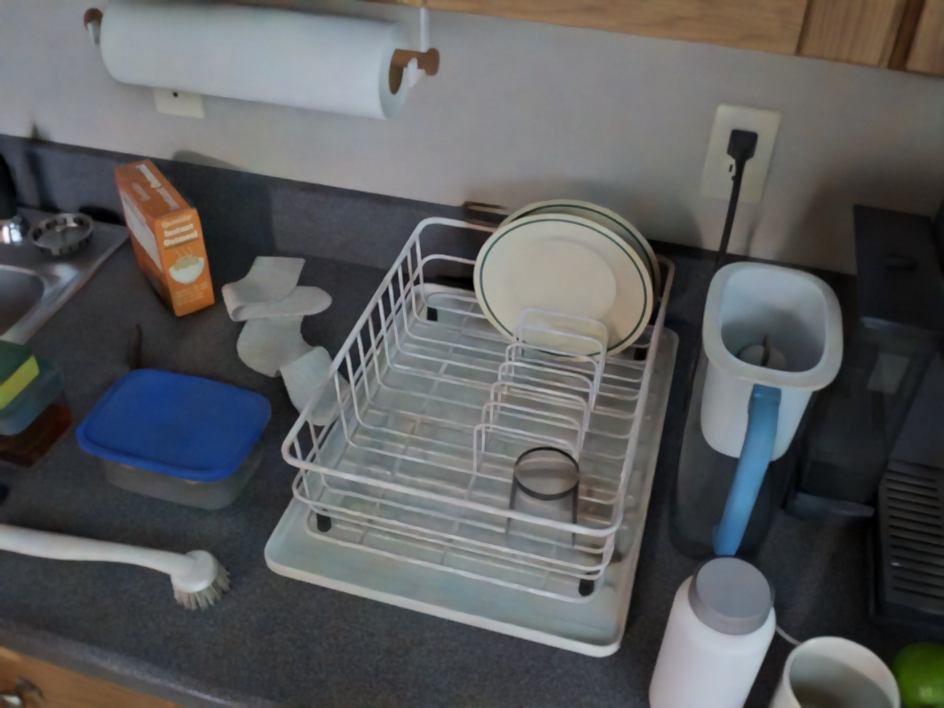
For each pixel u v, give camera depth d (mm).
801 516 889
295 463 765
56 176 1272
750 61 933
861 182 979
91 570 838
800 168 989
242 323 1119
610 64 977
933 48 578
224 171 1201
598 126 1026
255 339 1090
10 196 1218
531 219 915
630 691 757
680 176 1036
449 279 1192
